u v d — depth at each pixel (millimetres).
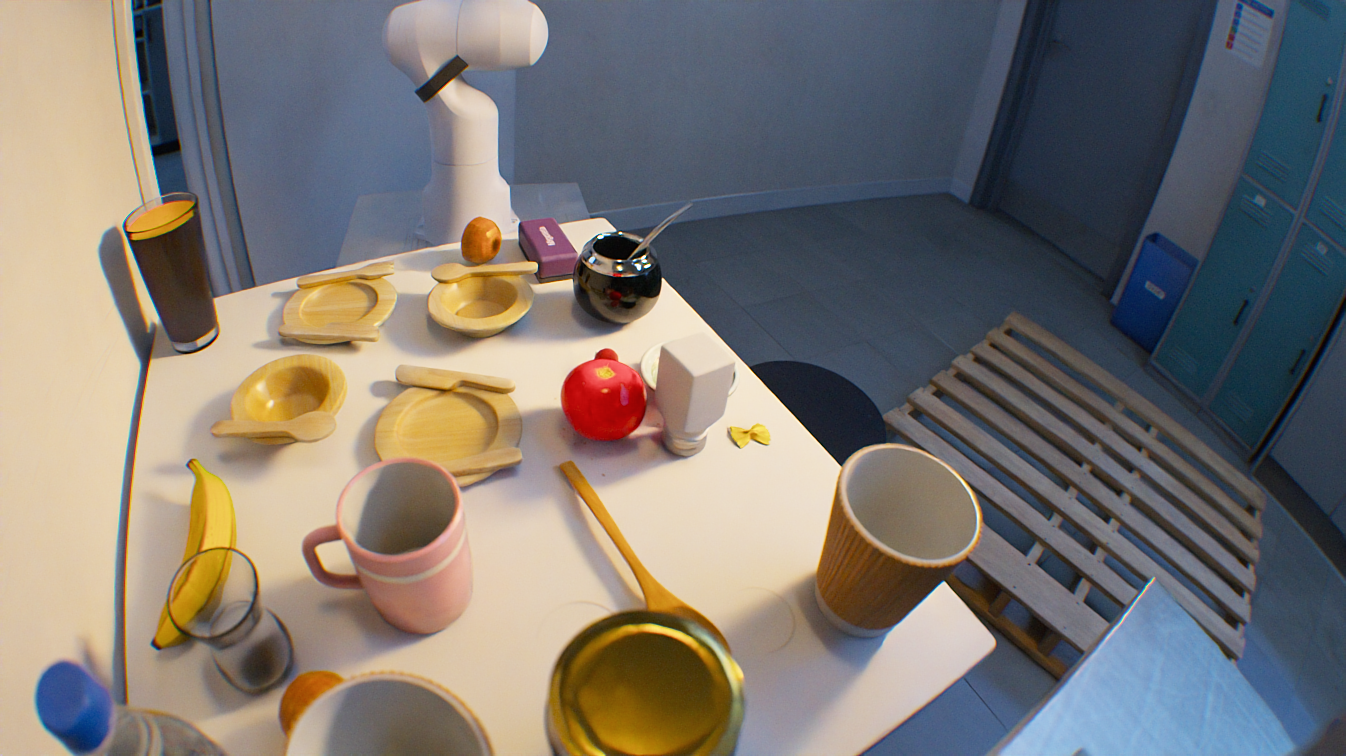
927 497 439
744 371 662
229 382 552
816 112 2617
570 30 1898
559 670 256
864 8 2390
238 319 629
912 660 423
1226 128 1915
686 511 513
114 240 509
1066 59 2660
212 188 1375
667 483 533
